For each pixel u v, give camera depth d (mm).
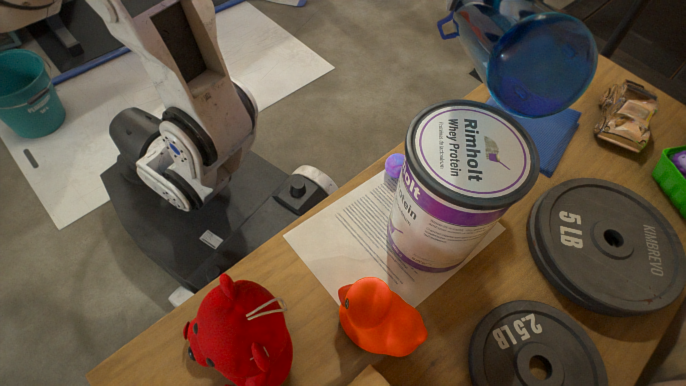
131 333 1207
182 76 722
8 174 1477
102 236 1370
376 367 463
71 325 1207
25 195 1434
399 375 460
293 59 1909
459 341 485
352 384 435
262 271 517
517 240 565
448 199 375
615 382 469
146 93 1734
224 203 1274
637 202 574
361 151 1640
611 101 688
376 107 1778
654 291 502
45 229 1369
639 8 1017
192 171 872
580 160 652
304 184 1236
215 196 1285
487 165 394
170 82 745
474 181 383
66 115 1642
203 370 450
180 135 791
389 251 543
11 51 1485
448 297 514
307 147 1633
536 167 395
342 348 472
